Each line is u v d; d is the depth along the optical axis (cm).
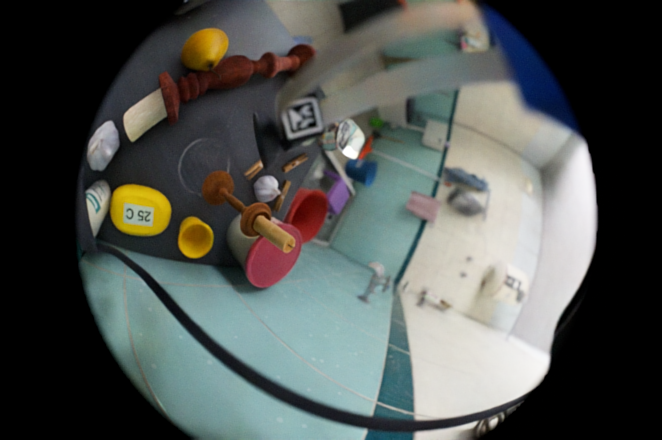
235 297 21.7
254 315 20.4
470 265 119.1
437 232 141.3
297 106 6.5
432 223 139.6
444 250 134.1
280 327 21.1
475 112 121.1
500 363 18.1
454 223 136.4
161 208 12.4
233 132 20.0
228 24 7.0
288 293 34.2
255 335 16.4
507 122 92.7
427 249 141.0
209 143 17.4
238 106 18.3
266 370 11.6
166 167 12.8
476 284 110.9
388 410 9.4
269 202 32.9
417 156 169.1
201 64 7.1
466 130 151.1
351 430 6.0
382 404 10.6
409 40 86.0
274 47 16.0
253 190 28.3
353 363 19.1
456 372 18.5
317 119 7.0
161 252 14.9
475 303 105.3
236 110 18.4
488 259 111.7
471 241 124.6
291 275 46.1
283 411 6.9
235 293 22.7
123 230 7.1
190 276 17.9
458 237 131.4
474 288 110.6
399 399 11.7
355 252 166.6
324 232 171.6
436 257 135.5
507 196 114.2
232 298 20.9
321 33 59.1
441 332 46.8
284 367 13.4
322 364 16.7
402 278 142.5
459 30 34.9
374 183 179.8
